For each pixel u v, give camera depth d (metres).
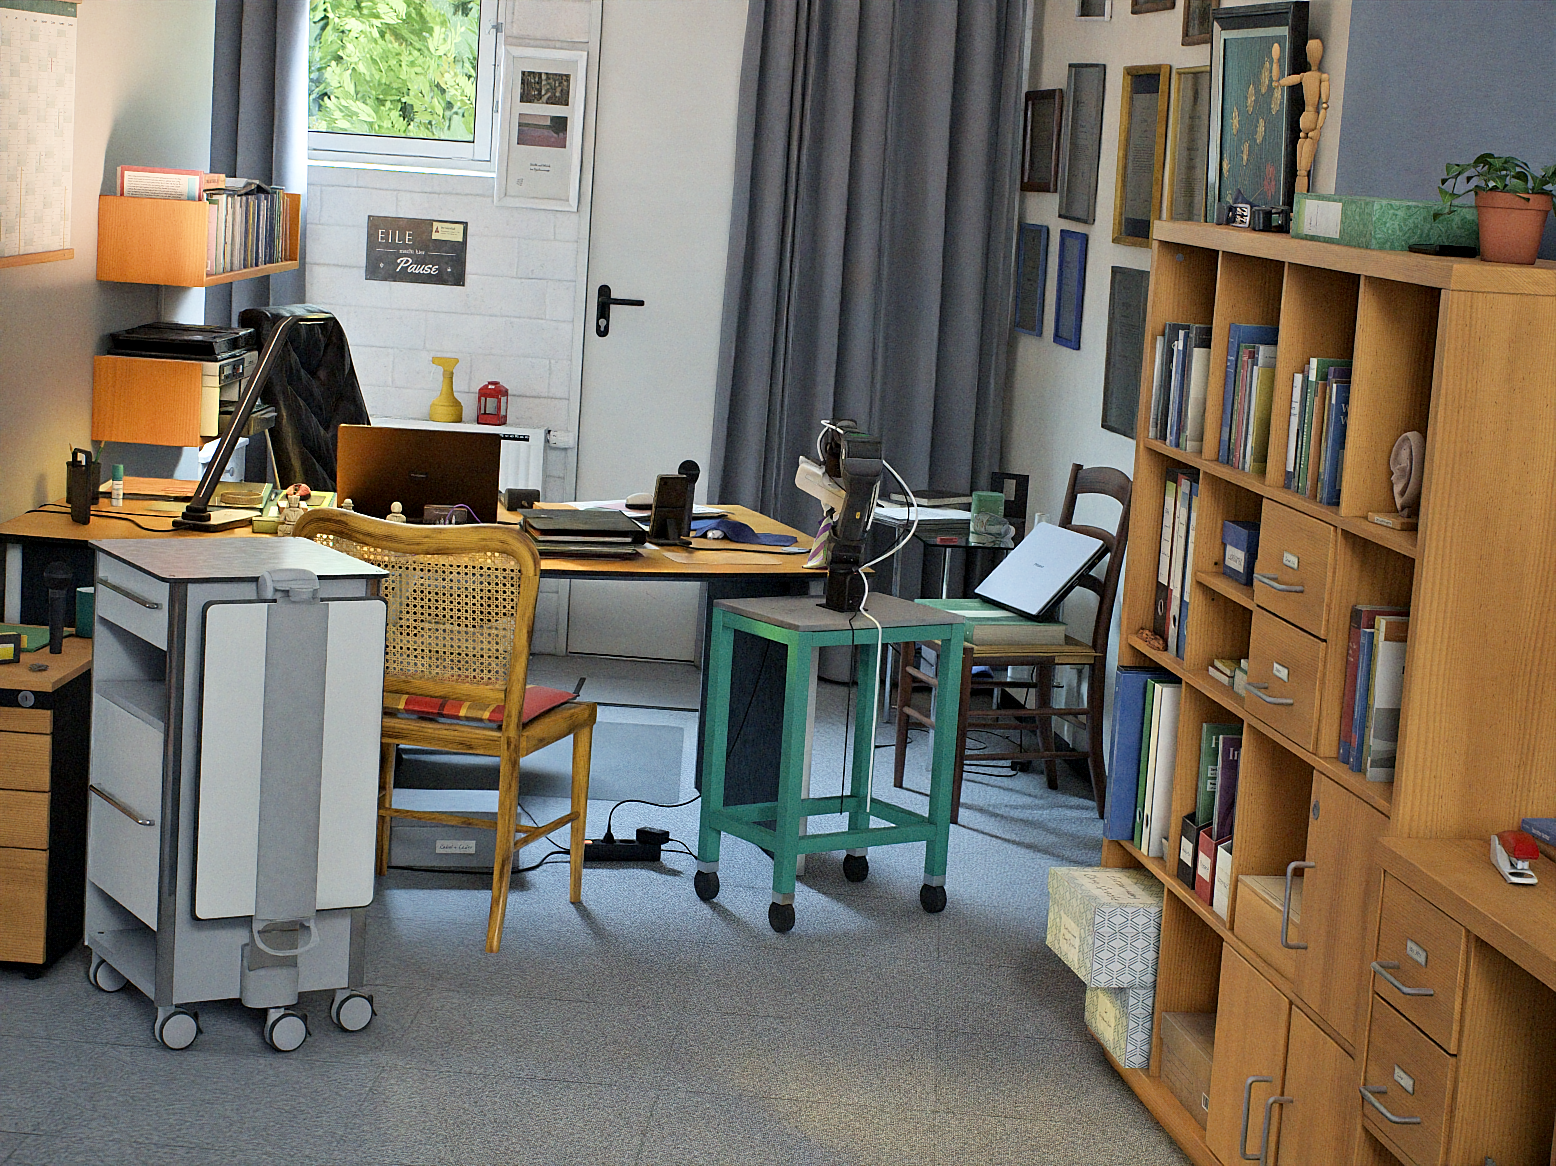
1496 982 3.932
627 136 9.493
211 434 7.525
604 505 7.573
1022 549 8.091
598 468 9.648
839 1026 5.907
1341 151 5.649
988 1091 5.565
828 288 9.312
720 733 6.733
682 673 9.550
